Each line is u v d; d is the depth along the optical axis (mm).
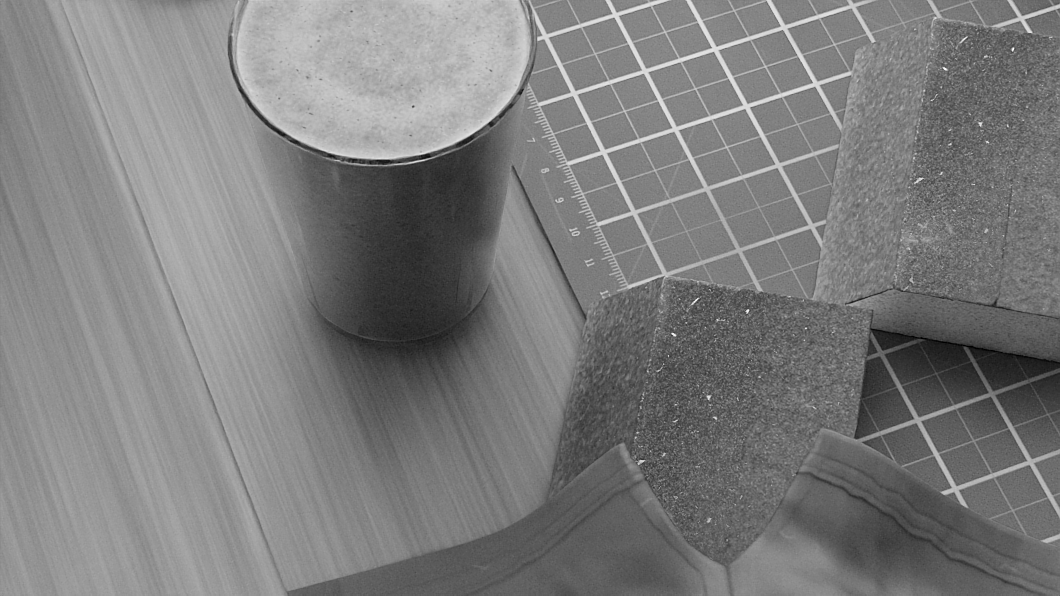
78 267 628
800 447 743
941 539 742
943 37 824
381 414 779
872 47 844
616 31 856
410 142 683
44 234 634
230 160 829
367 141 683
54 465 599
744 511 732
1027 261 778
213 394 782
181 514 593
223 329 795
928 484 766
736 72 847
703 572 714
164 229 815
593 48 852
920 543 739
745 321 766
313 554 754
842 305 769
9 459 600
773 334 763
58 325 620
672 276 774
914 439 774
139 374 612
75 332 619
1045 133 804
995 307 769
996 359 789
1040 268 777
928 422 777
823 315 767
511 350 792
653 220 815
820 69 848
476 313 799
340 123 686
